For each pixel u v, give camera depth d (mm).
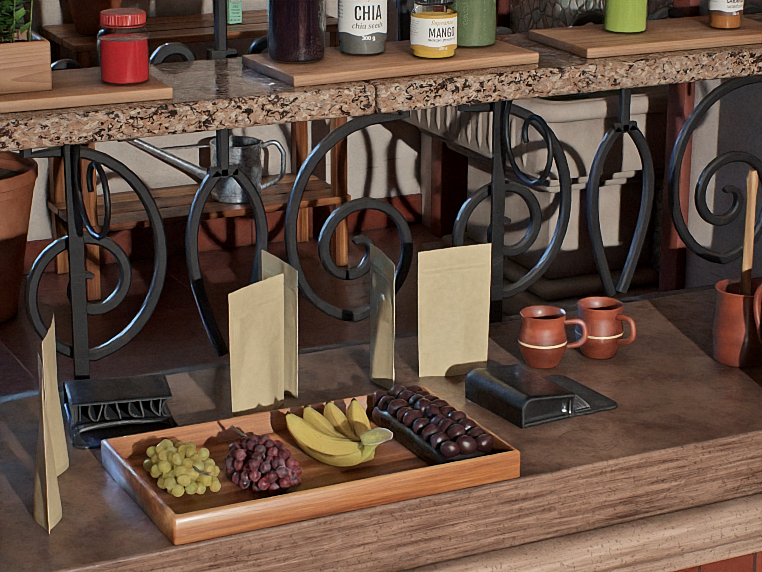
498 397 2909
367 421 2766
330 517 2563
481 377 2959
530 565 2690
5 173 5305
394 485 2599
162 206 5580
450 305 3063
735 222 4680
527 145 4950
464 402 2972
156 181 5787
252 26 5489
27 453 2768
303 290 3185
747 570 2955
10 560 2429
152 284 3065
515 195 5365
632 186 5299
